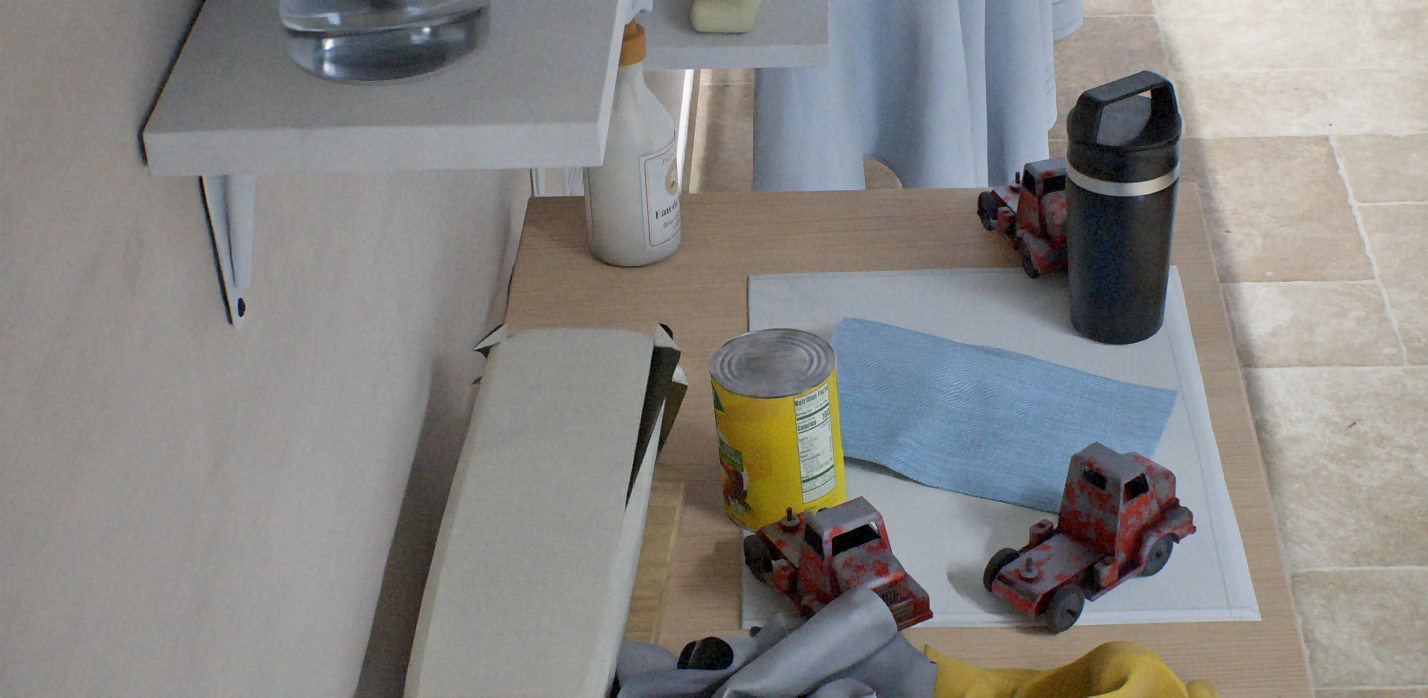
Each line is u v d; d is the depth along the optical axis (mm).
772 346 1632
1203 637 1538
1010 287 1872
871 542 1523
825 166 2973
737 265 1920
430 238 1659
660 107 1888
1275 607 1559
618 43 1067
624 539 1452
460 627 1392
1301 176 3798
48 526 884
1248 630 1542
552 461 1517
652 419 1548
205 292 1098
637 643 1499
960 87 2983
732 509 1649
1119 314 1785
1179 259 1898
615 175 1883
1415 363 3376
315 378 1311
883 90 3082
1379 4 4261
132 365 988
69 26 918
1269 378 3363
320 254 1328
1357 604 2969
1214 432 1713
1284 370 3377
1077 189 1751
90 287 937
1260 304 3512
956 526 1637
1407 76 4045
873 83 3084
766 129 2982
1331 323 3465
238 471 1149
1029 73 3061
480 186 1876
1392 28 4186
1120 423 1718
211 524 1101
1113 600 1567
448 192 1733
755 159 3027
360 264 1431
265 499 1199
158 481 1021
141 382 1000
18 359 857
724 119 4029
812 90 2943
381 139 992
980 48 3026
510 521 1469
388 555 1497
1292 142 3885
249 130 993
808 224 1965
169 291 1042
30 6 876
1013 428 1720
